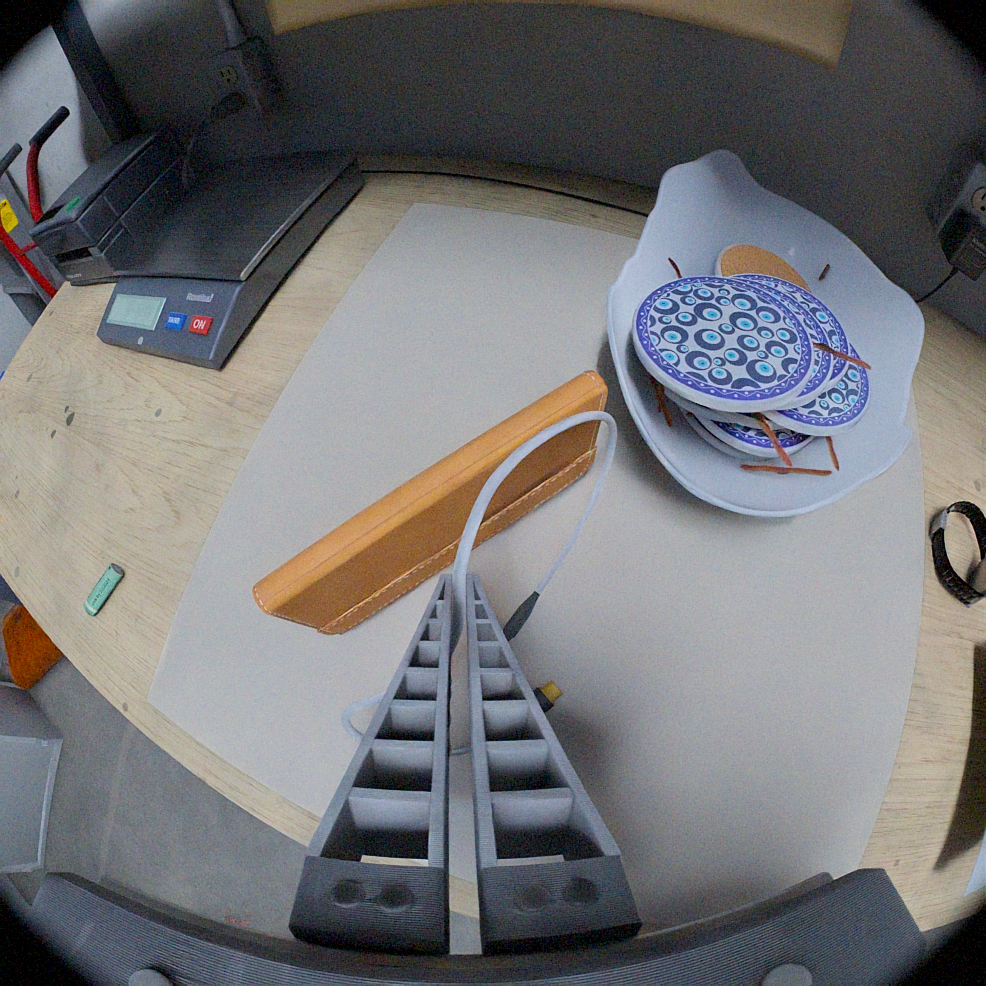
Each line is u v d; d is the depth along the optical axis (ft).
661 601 0.874
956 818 0.550
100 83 1.091
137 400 1.189
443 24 1.005
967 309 1.079
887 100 0.673
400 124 1.446
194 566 0.969
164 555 0.985
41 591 0.964
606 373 1.079
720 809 0.699
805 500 0.730
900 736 0.686
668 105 1.080
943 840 0.534
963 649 0.732
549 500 0.970
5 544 1.038
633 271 0.925
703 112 1.052
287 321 1.234
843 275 1.000
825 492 0.725
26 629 3.491
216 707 0.836
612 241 1.262
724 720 0.771
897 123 0.716
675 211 0.985
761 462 0.914
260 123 1.515
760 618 0.840
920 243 1.015
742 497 0.801
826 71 0.715
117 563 0.984
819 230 1.020
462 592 0.513
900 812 0.611
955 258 0.797
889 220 1.026
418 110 1.369
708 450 0.944
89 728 3.412
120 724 3.451
